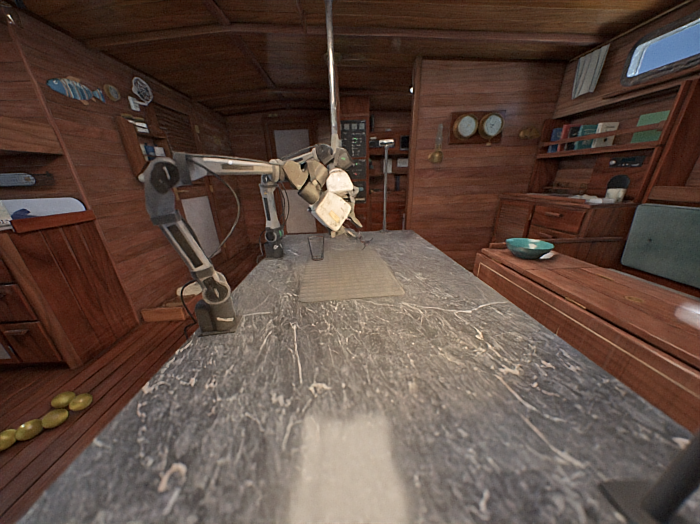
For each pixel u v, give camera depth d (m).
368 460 0.319
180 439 0.354
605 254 1.547
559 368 0.455
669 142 1.314
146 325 1.843
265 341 0.561
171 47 1.702
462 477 0.298
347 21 1.477
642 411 0.370
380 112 3.389
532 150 2.157
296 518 0.267
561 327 0.710
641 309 0.611
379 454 0.326
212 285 0.544
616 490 0.273
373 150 3.340
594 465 0.306
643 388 0.519
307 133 3.500
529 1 1.291
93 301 1.526
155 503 0.285
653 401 0.503
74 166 1.447
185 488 0.297
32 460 0.962
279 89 2.593
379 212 3.281
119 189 1.732
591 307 0.644
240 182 3.697
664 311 0.599
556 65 1.926
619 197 1.483
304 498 0.284
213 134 3.053
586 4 1.308
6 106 1.311
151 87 2.056
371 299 0.733
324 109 3.354
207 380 0.457
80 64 1.505
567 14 1.388
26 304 1.233
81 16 1.337
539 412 0.374
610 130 1.706
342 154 0.896
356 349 0.524
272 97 2.892
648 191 1.411
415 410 0.384
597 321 0.609
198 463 0.323
